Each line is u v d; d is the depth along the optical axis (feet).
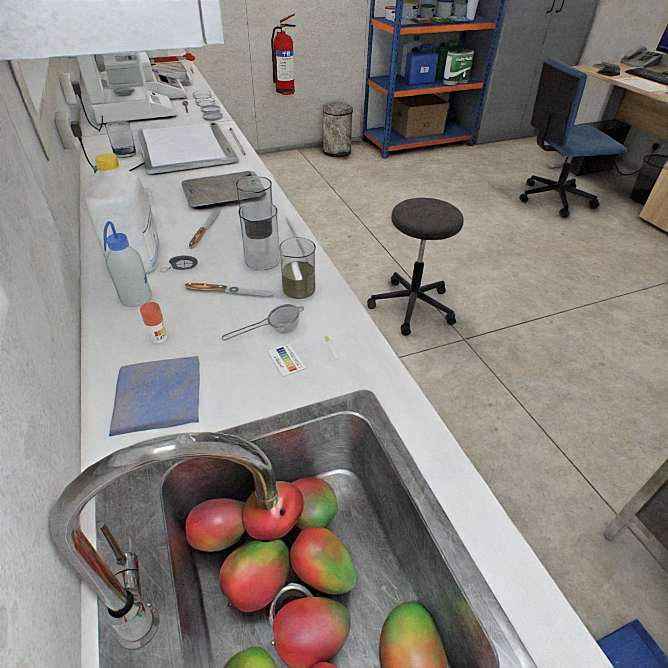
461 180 12.229
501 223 10.599
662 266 9.414
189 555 2.727
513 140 14.376
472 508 2.449
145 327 3.449
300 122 13.194
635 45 12.096
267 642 2.473
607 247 9.913
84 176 5.308
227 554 2.803
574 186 11.859
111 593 1.699
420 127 13.393
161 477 2.547
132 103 6.450
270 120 12.858
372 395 2.985
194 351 3.272
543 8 12.111
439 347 7.597
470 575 2.196
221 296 3.732
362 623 2.544
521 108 13.799
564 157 13.454
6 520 1.628
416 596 2.638
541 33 12.529
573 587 4.943
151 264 3.911
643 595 4.895
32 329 2.405
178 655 1.947
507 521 2.400
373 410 2.903
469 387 6.975
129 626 1.844
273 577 2.498
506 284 8.891
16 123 3.126
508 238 10.124
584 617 4.735
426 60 12.275
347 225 10.435
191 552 2.796
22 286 2.417
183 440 1.349
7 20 1.292
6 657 1.415
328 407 2.916
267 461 1.559
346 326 3.489
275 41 11.325
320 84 12.738
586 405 6.755
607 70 10.811
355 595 2.647
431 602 2.478
